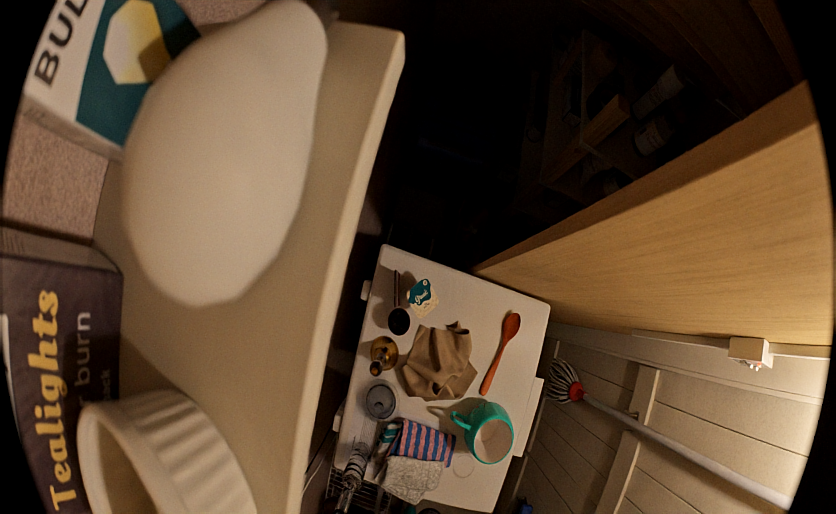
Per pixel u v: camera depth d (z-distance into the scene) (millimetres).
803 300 76
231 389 92
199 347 93
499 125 1093
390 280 726
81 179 80
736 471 249
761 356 197
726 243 120
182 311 94
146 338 93
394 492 681
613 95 574
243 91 50
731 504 225
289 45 64
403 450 661
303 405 93
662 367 602
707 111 502
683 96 618
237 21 56
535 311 721
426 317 720
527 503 1102
